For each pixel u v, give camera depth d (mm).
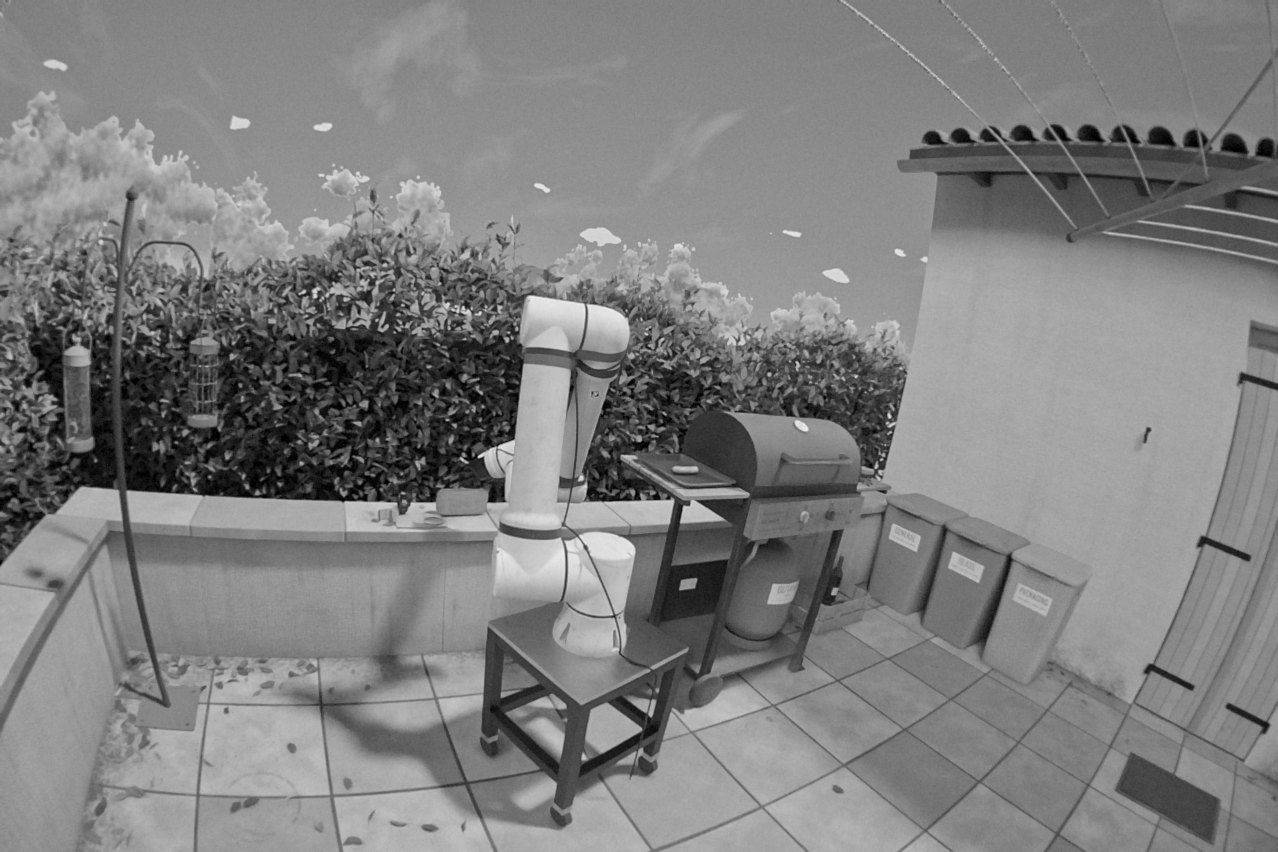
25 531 1130
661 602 2253
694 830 1333
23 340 1112
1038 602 2143
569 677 1255
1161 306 1942
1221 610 1518
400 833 1128
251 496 1997
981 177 2775
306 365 1875
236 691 1423
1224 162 1301
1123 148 1792
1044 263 2574
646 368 2596
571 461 1618
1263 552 1353
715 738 1768
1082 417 2382
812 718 1925
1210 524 1753
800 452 1906
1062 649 2320
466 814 1259
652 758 1532
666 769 1588
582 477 1729
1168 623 1783
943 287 3215
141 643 1378
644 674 1346
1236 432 1560
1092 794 1314
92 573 1130
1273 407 1364
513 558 1283
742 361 3133
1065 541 2416
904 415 3478
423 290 2068
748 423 1883
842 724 1891
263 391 1799
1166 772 1289
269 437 1859
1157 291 1957
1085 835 1118
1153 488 1977
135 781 891
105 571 1235
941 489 3191
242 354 1733
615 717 1821
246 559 1550
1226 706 1342
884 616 2856
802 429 1980
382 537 1750
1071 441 2437
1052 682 2155
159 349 1549
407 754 1429
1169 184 1802
